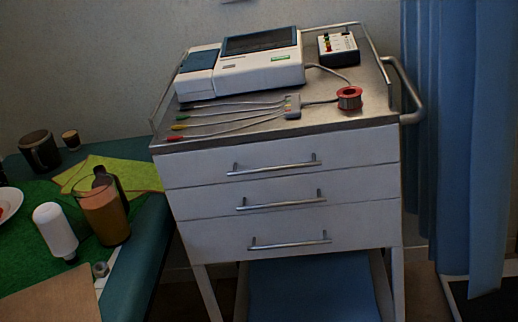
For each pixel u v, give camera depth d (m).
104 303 0.877
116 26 1.319
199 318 1.687
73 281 0.936
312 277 1.486
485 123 0.895
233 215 1.033
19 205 1.142
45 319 0.867
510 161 0.947
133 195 1.157
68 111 1.477
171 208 1.028
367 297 1.410
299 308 1.424
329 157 0.932
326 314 1.381
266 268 1.535
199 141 0.930
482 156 0.935
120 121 1.485
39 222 0.900
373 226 1.021
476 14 0.787
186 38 1.326
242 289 1.567
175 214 1.036
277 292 1.482
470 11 0.855
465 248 1.161
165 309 1.752
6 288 0.957
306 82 1.065
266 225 1.038
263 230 1.046
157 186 1.171
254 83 1.051
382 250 1.602
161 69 1.381
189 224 1.050
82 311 0.866
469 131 0.985
